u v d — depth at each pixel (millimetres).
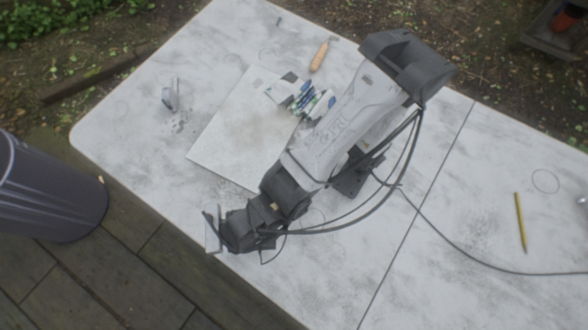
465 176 728
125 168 750
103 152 769
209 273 1337
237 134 778
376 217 690
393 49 347
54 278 1339
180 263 1356
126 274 1340
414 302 618
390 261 651
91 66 1830
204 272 1339
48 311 1284
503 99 1689
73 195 1242
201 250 1377
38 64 1840
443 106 810
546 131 1600
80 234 1381
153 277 1334
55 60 1848
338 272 643
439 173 732
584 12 1594
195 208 705
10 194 980
